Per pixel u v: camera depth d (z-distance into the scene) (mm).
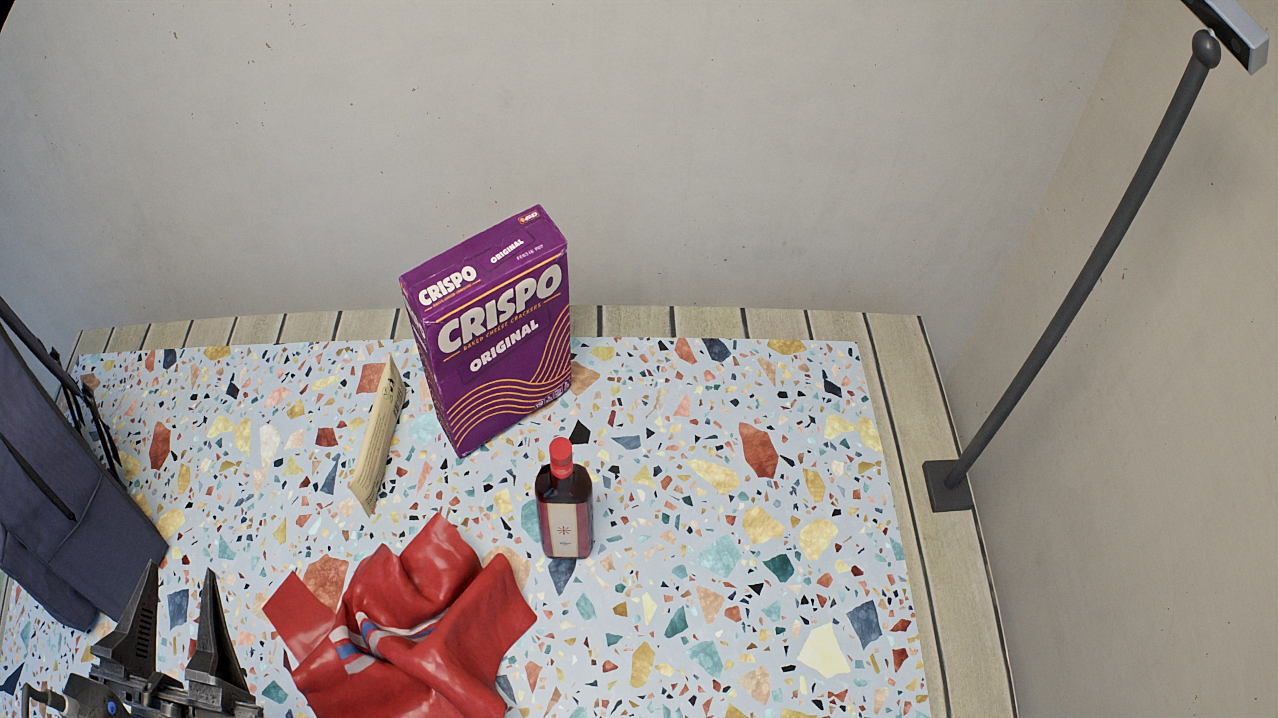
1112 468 736
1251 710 432
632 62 705
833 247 945
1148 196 635
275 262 862
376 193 802
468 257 616
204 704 316
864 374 863
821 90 743
